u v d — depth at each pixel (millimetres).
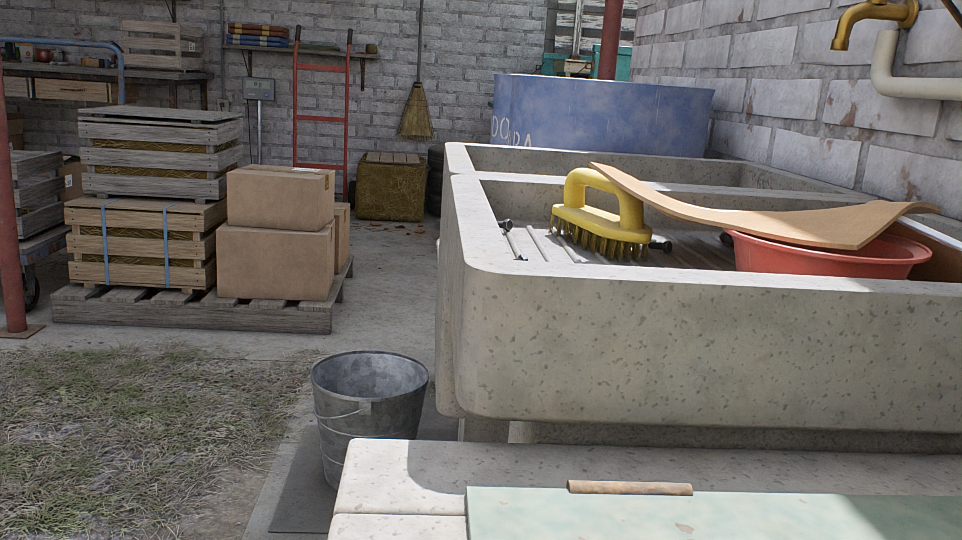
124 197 2726
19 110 5050
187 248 2624
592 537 404
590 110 1372
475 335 489
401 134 5274
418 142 5300
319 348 2525
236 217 2644
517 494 440
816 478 495
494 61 5183
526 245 794
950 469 520
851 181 1094
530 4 5101
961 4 882
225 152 2774
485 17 5099
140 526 1508
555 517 420
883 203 638
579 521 418
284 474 1738
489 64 5186
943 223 814
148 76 4343
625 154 1337
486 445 508
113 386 2120
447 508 431
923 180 931
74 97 4372
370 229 4430
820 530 425
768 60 1385
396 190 4638
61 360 2266
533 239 821
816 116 1207
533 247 787
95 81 4767
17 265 2402
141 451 1793
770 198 920
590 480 455
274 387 2182
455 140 5314
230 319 2616
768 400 508
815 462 517
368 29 5067
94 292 2634
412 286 3328
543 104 1424
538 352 486
